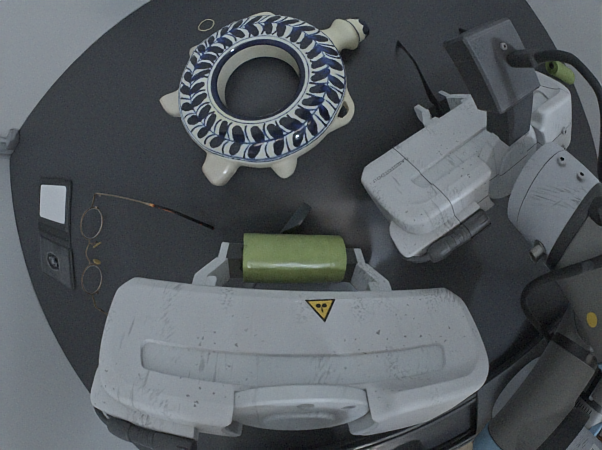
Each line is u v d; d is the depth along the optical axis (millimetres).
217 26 227
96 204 246
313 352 108
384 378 101
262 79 235
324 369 104
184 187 245
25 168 238
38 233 246
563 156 87
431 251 144
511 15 218
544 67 227
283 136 203
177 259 252
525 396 112
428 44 230
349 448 260
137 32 224
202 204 247
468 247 253
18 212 245
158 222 249
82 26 174
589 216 69
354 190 247
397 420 87
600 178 57
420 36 229
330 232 250
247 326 115
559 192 86
